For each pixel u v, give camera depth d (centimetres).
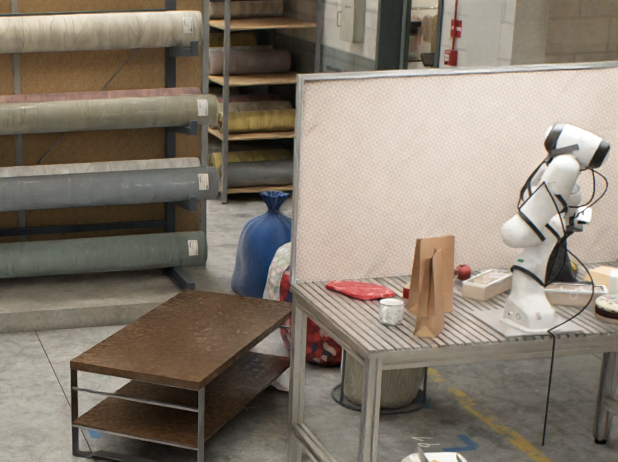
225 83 993.3
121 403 578.2
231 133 1029.5
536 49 717.2
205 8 761.6
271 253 752.7
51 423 600.4
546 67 507.7
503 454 557.3
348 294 501.5
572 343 456.3
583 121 519.6
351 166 509.1
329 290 510.5
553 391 626.7
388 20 886.5
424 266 473.1
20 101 729.2
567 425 586.3
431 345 446.0
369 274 525.9
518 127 515.7
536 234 447.5
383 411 602.5
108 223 784.1
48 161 776.3
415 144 510.7
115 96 738.2
